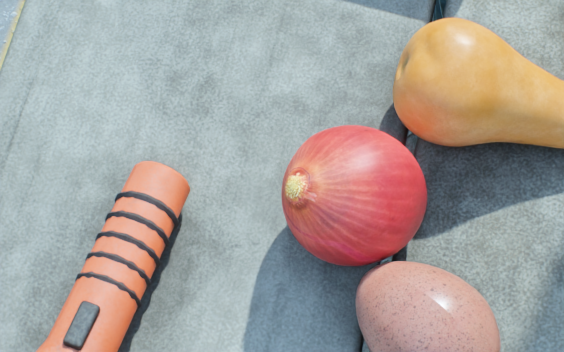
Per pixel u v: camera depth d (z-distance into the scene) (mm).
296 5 803
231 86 781
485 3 805
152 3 803
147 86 780
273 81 782
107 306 687
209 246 740
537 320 724
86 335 675
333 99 777
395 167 685
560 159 763
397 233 689
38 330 720
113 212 714
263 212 748
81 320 677
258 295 728
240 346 716
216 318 723
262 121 771
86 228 744
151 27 797
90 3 803
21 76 783
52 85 780
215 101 776
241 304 726
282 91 779
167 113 773
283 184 698
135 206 713
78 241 741
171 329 720
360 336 721
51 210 748
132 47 791
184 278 732
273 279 732
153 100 777
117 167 759
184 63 787
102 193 752
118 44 792
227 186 755
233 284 731
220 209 749
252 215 747
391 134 768
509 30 798
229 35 794
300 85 781
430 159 763
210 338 718
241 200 751
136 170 727
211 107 775
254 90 779
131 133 768
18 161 760
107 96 778
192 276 732
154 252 708
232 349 716
